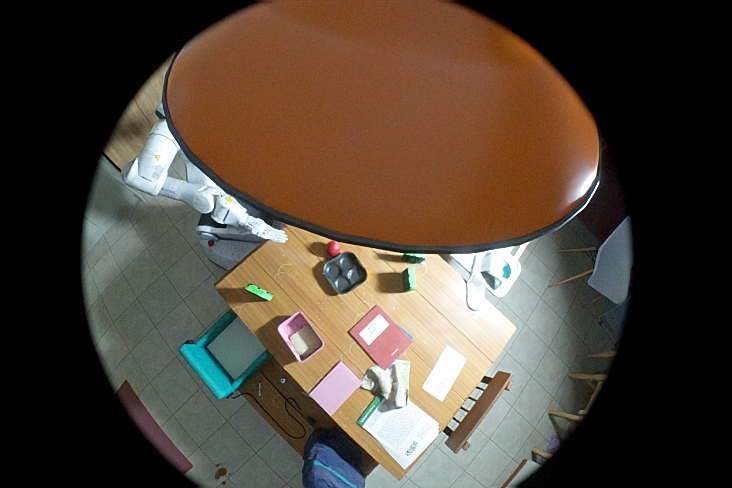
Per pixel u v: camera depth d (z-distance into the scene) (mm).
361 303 1122
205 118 106
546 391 1755
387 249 105
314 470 820
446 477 1531
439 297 1158
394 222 102
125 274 1782
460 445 838
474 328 1125
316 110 96
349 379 1010
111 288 1736
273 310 1084
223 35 108
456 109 95
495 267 1153
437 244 106
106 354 1573
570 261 2125
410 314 1124
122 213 1921
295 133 98
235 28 105
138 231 1900
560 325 1929
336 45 92
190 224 1954
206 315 1752
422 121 95
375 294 1140
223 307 1780
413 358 1066
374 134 96
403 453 940
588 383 1621
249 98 100
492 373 1777
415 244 106
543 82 103
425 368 1057
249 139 101
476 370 1068
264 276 1126
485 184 101
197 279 1825
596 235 2251
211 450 1474
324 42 93
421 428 975
